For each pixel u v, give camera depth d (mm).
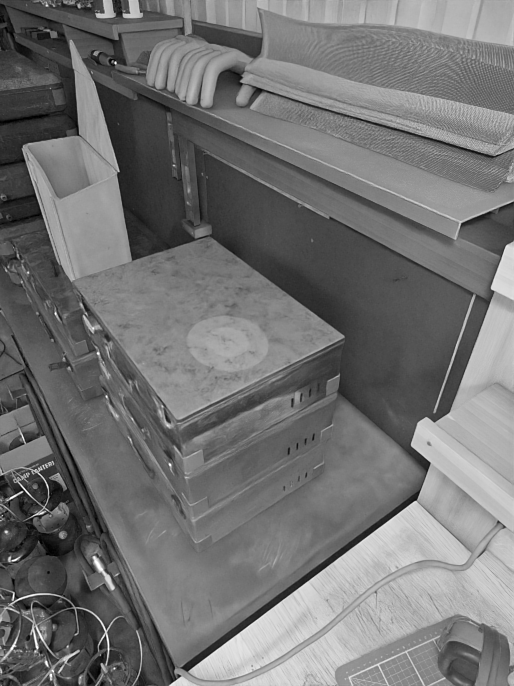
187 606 865
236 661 746
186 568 918
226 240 1481
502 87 534
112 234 1031
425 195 558
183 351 785
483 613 797
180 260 1011
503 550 850
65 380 1317
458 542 891
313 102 708
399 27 597
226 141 1105
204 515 870
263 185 1206
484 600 812
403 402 1067
